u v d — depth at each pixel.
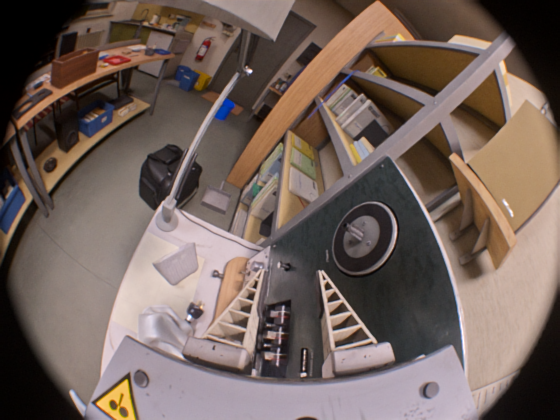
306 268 0.251
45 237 0.368
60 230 0.496
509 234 0.103
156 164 0.946
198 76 2.115
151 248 0.359
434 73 0.385
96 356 0.327
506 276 0.145
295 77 0.986
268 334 0.217
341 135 0.567
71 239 0.554
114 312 0.217
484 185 0.171
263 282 0.101
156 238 0.380
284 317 0.248
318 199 0.478
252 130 2.640
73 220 0.607
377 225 0.175
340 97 0.842
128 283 0.277
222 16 0.057
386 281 0.139
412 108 0.409
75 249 0.557
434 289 0.095
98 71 0.400
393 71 0.761
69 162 0.591
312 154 1.212
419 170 0.531
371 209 0.191
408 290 0.115
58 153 0.506
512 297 0.103
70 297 0.395
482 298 0.189
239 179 1.708
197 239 0.457
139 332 0.225
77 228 0.617
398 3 0.548
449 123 0.235
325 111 0.756
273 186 0.916
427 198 0.468
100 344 0.400
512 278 0.124
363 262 0.169
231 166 1.899
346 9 1.334
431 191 0.460
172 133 1.598
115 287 0.675
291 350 0.186
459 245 0.314
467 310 0.214
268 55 2.187
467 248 0.287
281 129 1.301
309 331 0.183
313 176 1.016
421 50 0.325
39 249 0.296
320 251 0.243
